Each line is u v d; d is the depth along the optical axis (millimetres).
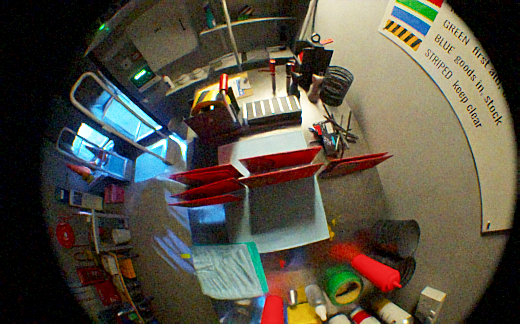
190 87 1031
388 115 298
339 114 447
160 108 1088
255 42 786
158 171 1350
